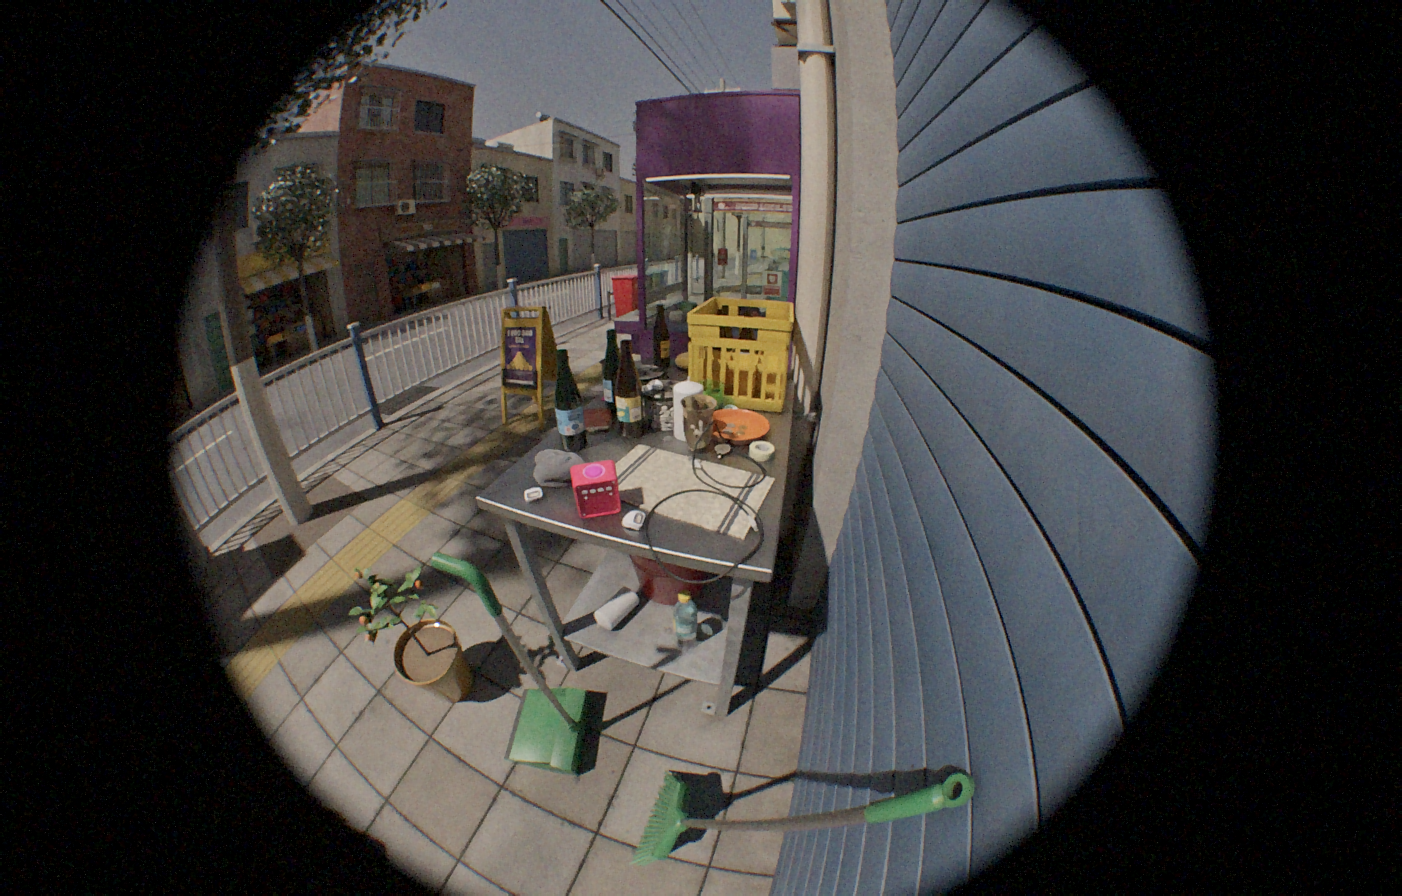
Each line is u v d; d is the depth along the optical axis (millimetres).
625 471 776
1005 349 276
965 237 347
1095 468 143
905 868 139
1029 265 222
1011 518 240
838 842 294
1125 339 115
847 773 404
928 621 352
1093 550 130
